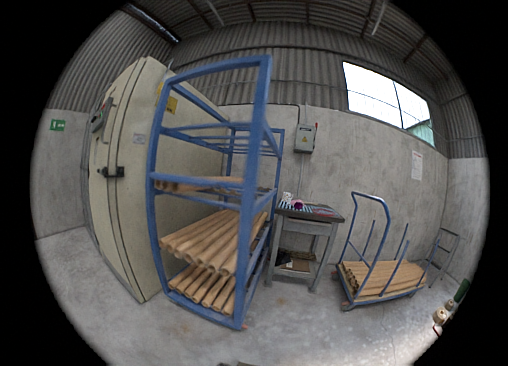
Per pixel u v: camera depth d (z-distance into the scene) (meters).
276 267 1.207
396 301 0.623
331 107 1.380
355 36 0.978
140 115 0.547
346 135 1.361
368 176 1.346
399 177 1.222
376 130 1.247
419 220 1.144
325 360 0.335
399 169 1.212
